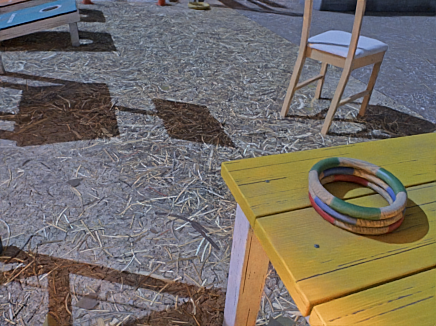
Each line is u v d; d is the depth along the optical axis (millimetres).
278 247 476
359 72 2961
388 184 559
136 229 1255
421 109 2391
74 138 1732
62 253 1140
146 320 972
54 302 994
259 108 2202
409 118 2260
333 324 388
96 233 1224
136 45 3113
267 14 4768
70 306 988
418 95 2614
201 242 1228
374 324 392
